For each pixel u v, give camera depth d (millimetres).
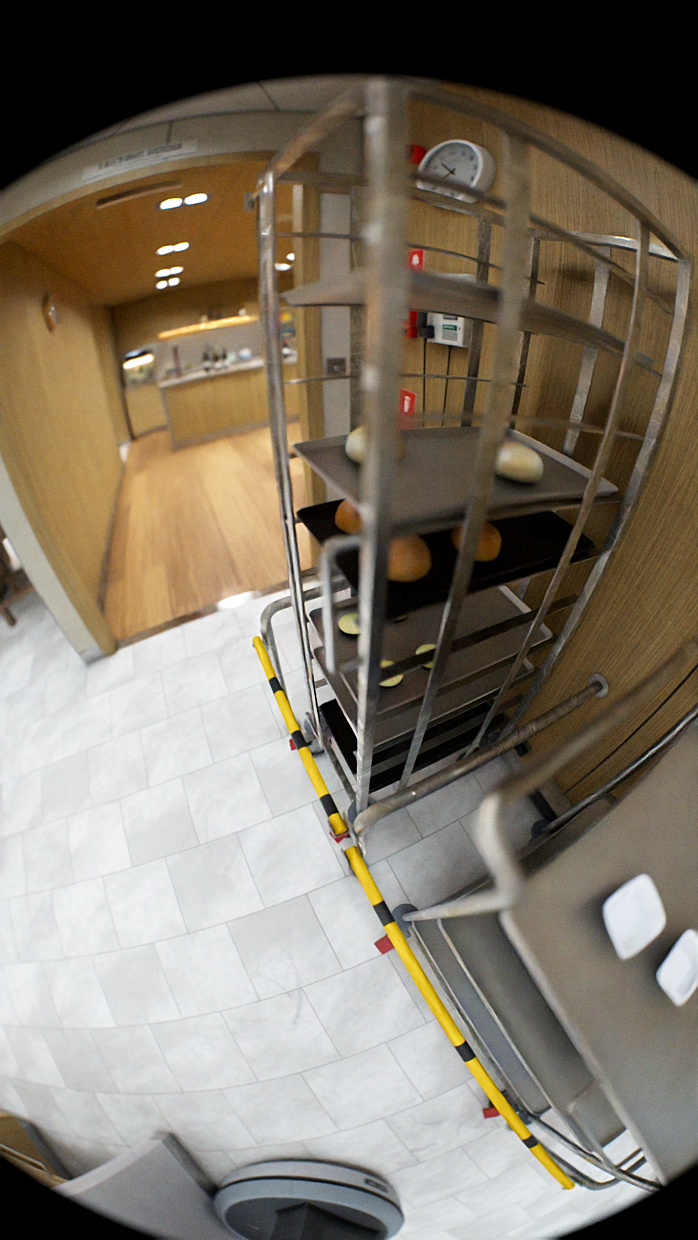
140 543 2440
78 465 1854
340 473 512
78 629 1546
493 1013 470
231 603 1977
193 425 3707
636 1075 161
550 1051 405
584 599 731
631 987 255
